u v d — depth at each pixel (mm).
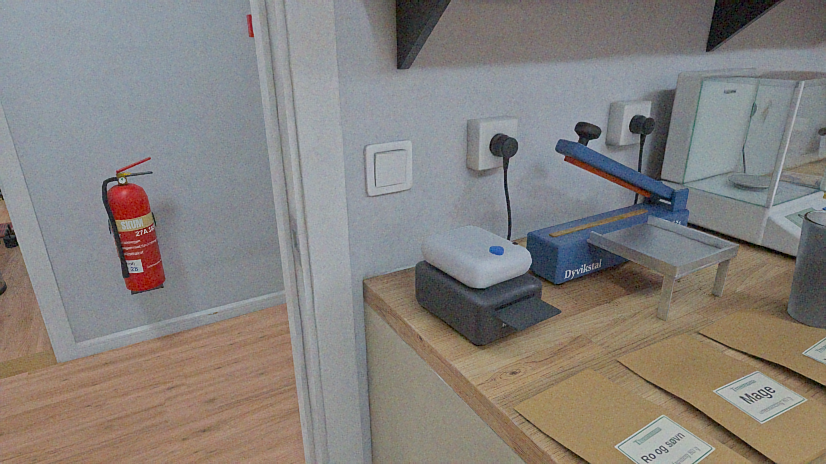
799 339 670
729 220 1011
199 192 2258
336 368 901
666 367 642
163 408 1915
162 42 2010
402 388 820
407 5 729
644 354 670
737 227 1000
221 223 2350
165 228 2234
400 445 878
